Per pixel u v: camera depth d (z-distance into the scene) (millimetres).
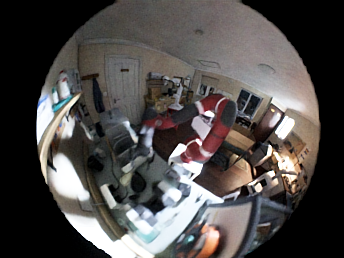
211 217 200
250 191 919
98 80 856
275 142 1607
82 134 472
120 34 485
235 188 1135
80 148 341
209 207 282
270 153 1239
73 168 162
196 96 4024
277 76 520
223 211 179
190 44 1008
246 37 298
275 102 1549
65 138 173
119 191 338
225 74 2575
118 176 418
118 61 959
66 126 207
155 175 510
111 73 1001
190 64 2730
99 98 969
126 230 144
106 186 266
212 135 359
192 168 775
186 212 325
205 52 1224
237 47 590
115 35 459
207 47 967
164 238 168
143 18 282
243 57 768
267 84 1124
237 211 125
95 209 130
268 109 1866
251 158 1744
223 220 137
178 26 497
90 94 847
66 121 213
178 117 462
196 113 438
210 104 393
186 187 433
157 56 1564
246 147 978
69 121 258
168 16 302
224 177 1366
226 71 2123
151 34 696
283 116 1399
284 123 1367
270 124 1974
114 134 395
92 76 705
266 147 1296
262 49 301
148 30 568
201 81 3549
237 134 993
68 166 127
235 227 76
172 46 1213
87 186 202
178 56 1931
